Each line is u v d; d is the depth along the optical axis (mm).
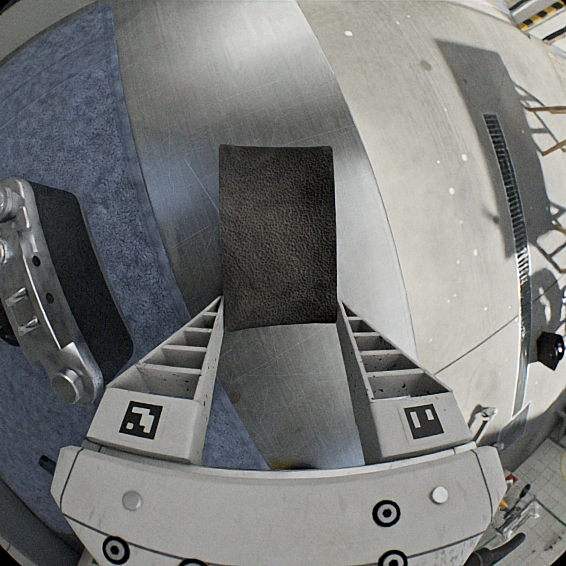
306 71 174
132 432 70
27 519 158
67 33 124
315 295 146
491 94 1187
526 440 1805
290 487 57
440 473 58
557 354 1435
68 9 240
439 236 1219
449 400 87
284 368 203
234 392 199
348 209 195
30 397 163
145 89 156
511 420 1654
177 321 180
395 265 207
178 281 181
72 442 175
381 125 1096
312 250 143
